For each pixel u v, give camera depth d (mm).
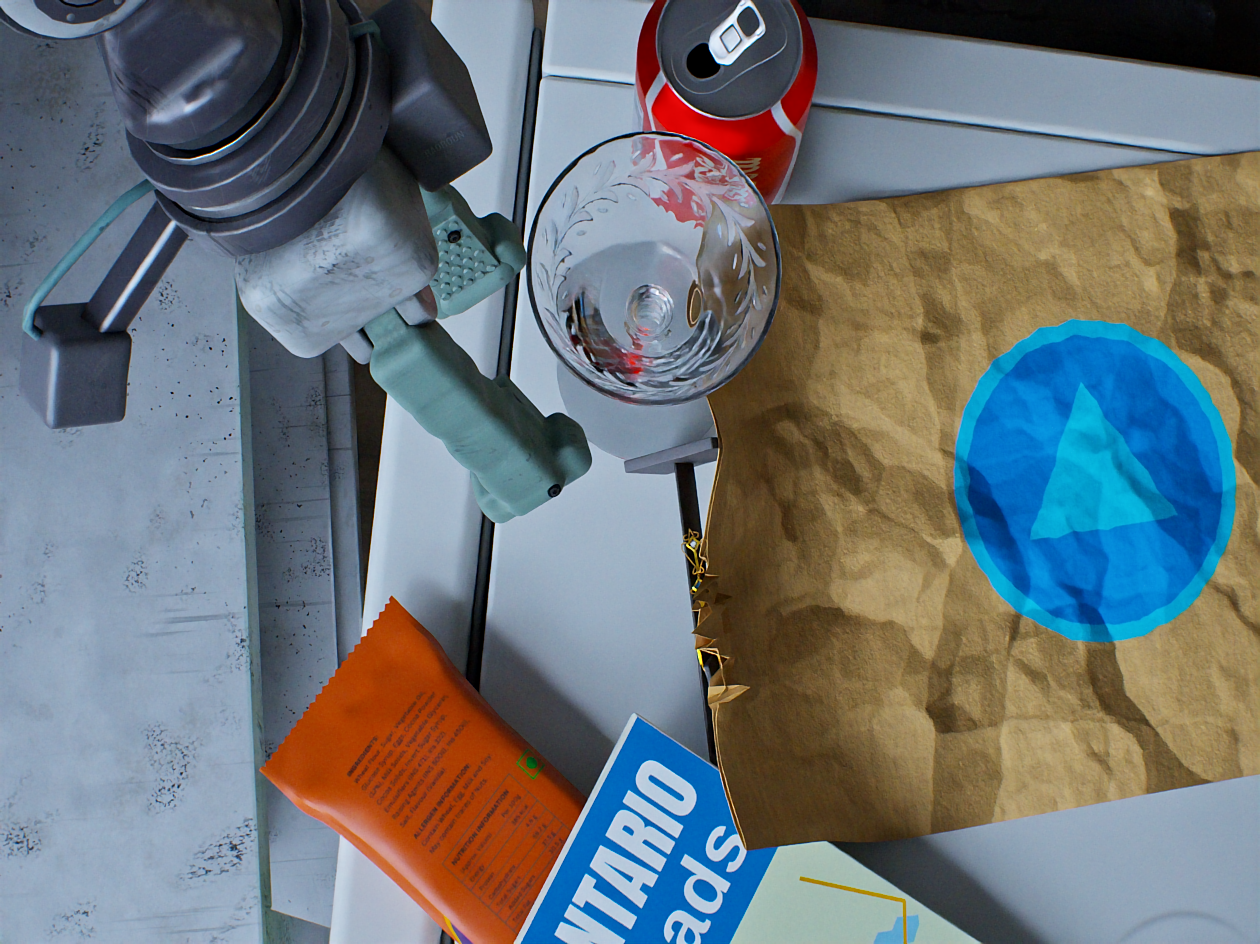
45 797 931
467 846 801
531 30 898
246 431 1000
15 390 965
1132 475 859
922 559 851
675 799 799
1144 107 890
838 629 844
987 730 839
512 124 884
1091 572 851
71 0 486
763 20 763
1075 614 848
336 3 555
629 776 798
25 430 962
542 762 812
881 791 831
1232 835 834
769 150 788
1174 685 844
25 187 983
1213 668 845
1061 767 836
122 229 980
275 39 531
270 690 1526
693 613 816
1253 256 878
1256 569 853
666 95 777
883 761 834
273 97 579
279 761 819
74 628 945
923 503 855
